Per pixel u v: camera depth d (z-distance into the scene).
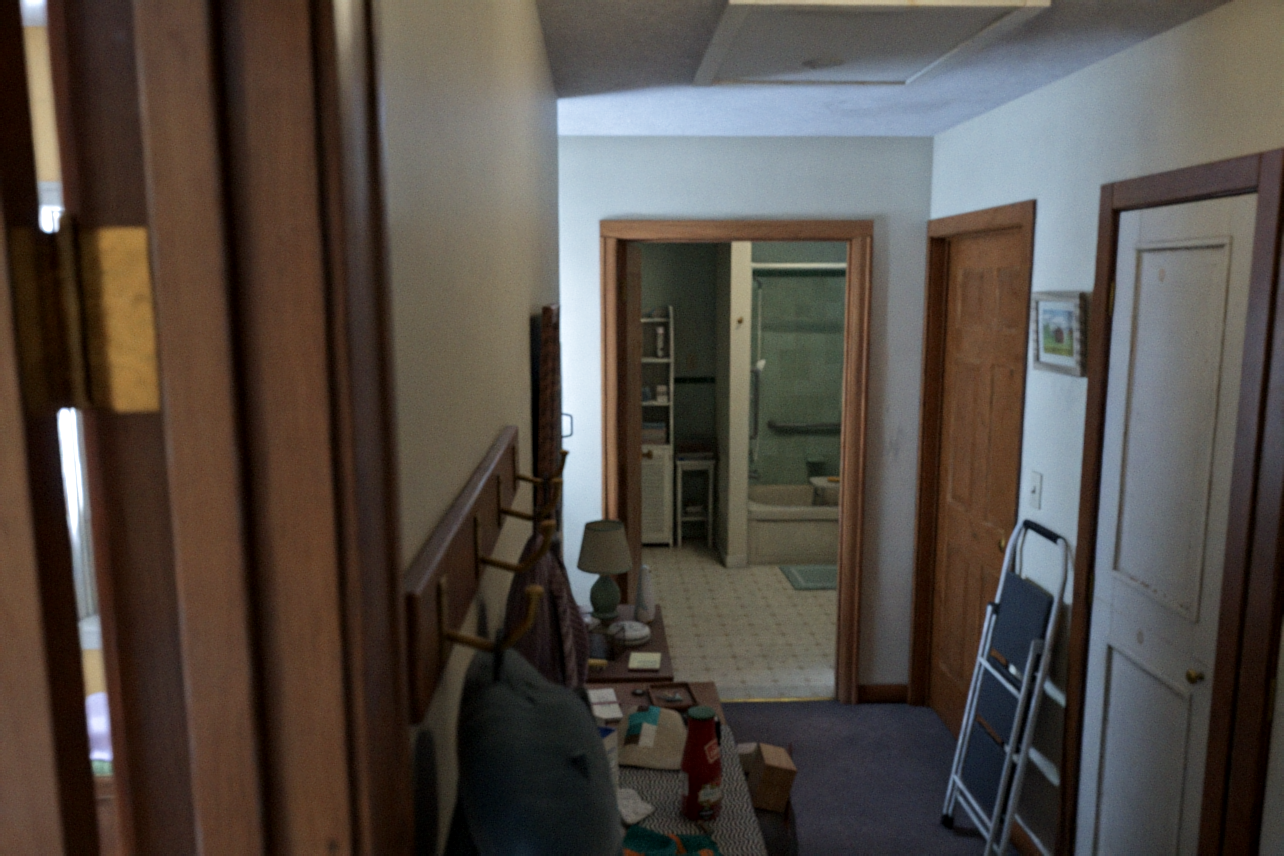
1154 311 2.381
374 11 0.504
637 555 4.934
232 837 0.498
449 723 0.843
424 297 0.739
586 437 4.063
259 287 0.468
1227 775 2.094
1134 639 2.481
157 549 0.485
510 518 1.417
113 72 0.451
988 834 3.015
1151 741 2.409
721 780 1.859
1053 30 2.304
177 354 0.460
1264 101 1.974
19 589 0.443
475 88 1.053
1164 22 2.236
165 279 0.455
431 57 0.778
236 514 0.473
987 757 3.064
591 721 0.715
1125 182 2.470
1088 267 2.692
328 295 0.474
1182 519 2.273
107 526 0.483
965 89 2.994
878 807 3.425
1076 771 2.779
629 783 1.987
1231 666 2.067
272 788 0.507
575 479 4.089
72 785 0.471
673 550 6.764
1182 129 2.253
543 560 1.065
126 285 0.465
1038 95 2.990
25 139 0.437
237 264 0.466
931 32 2.304
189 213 0.451
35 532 0.441
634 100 3.157
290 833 0.511
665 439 6.973
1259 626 1.978
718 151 3.906
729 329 6.180
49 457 0.454
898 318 4.032
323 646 0.496
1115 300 2.559
